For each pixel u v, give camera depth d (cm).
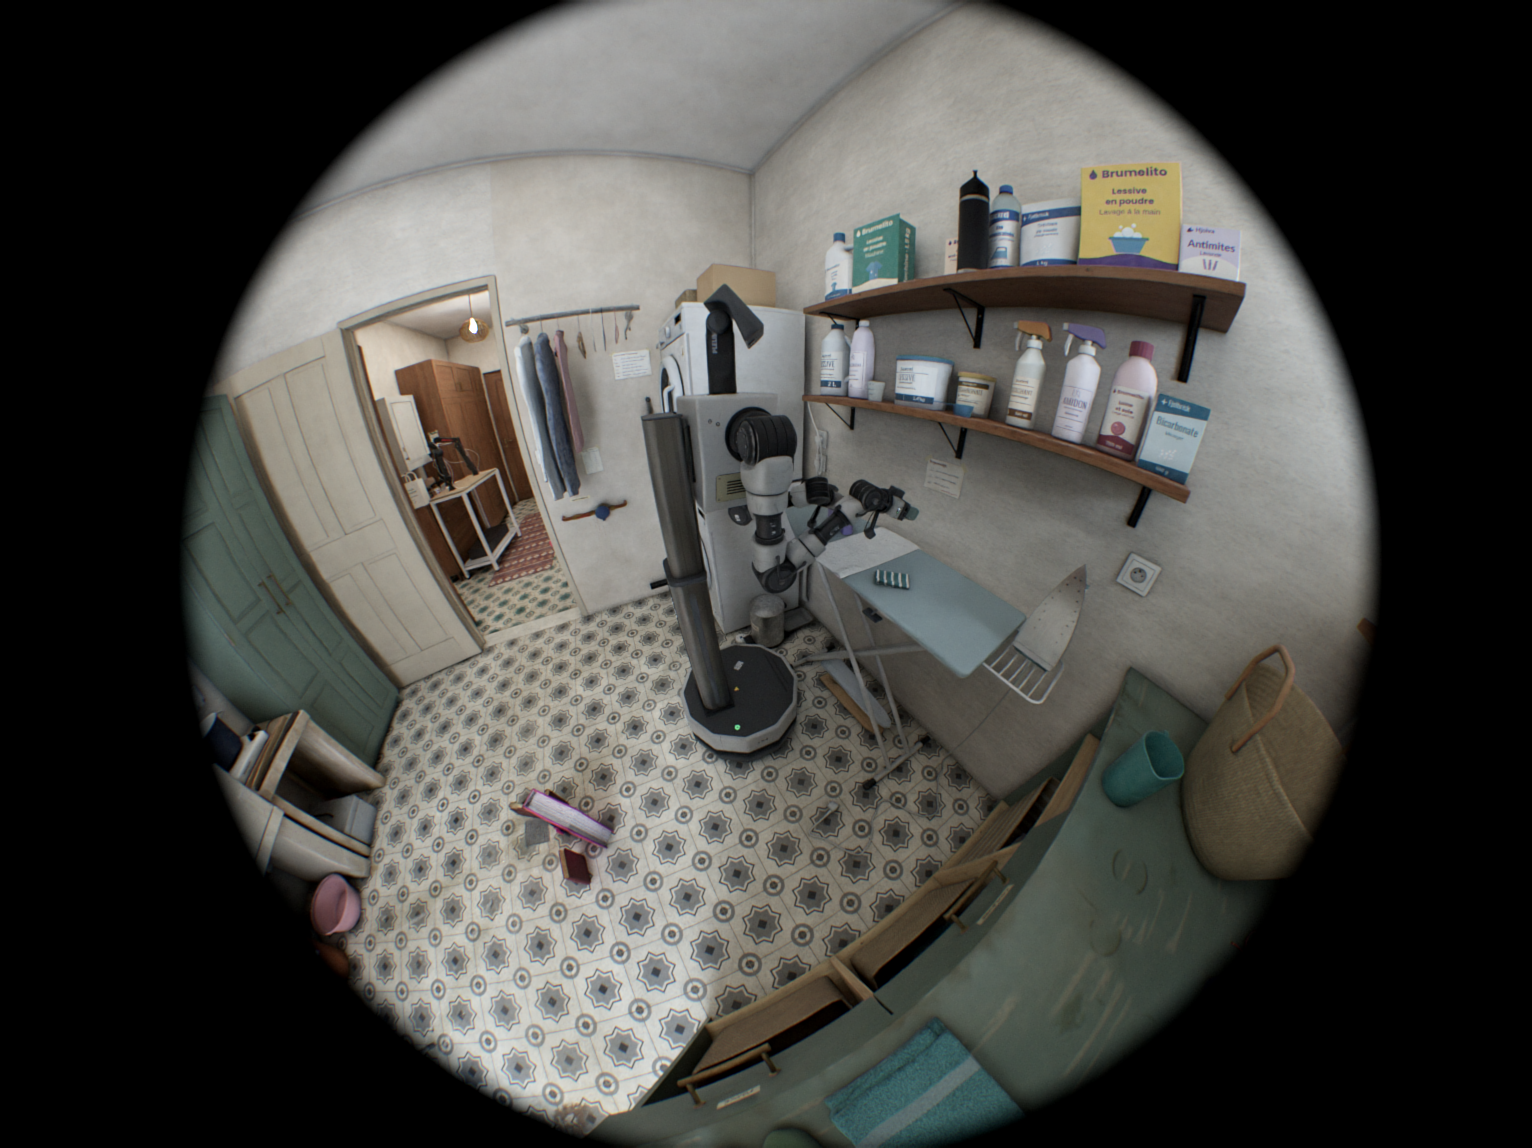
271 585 43.7
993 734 97.7
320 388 52.7
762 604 173.1
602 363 137.0
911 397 76.1
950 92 30.3
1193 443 27.0
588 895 70.2
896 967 50.6
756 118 68.4
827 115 61.2
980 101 27.6
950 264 56.8
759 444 53.5
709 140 81.0
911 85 35.0
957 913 59.8
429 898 47.5
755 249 138.0
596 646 177.7
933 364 69.0
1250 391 19.2
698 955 59.5
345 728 68.4
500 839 78.1
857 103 50.3
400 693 121.8
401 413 165.9
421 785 83.8
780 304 138.2
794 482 162.3
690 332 101.9
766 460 56.1
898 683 144.4
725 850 91.3
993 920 22.5
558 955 49.9
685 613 88.1
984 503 84.3
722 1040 29.8
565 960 49.2
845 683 146.2
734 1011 42.3
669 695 151.6
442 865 60.3
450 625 142.5
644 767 117.6
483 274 82.4
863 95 46.7
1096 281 29.0
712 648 99.9
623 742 126.7
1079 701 66.8
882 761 121.7
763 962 58.9
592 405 145.2
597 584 196.1
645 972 52.2
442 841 68.0
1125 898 17.6
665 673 163.7
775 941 64.8
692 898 75.6
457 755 102.7
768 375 126.4
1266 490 21.1
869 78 40.5
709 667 103.6
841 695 151.5
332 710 64.3
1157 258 20.1
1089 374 39.8
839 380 102.8
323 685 63.4
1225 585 31.3
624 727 133.5
